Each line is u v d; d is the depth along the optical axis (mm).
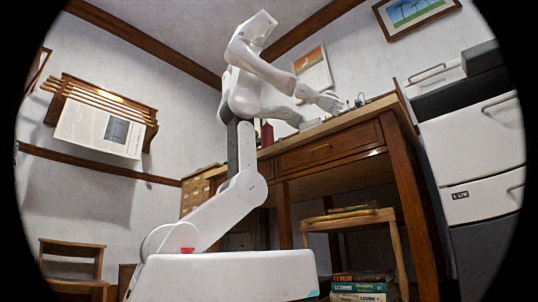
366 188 1397
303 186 1224
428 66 1308
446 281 908
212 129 2549
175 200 1971
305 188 1267
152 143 1958
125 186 1682
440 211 1091
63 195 1338
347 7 1861
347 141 926
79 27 1665
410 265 1117
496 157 577
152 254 610
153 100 2081
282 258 659
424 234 653
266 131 1312
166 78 2264
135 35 2039
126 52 1982
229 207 792
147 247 610
